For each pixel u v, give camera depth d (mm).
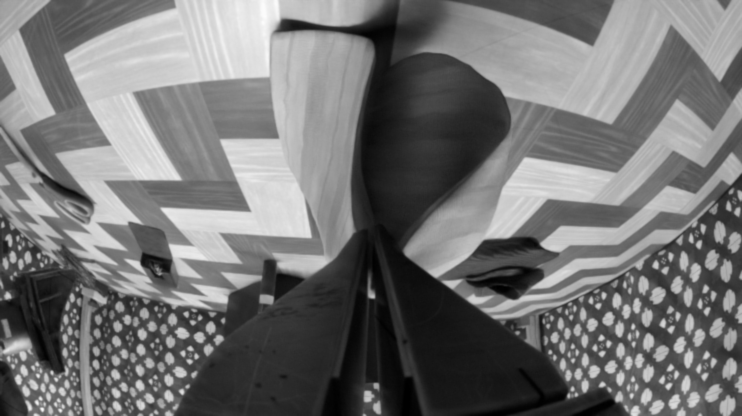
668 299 348
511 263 376
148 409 625
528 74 141
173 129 179
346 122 137
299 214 281
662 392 277
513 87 150
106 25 97
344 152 140
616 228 301
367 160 132
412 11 117
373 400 735
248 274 447
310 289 64
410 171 112
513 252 318
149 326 746
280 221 293
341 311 56
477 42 129
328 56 131
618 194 236
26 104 114
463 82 102
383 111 128
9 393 70
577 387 565
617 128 164
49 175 208
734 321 141
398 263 76
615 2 85
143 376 669
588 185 227
